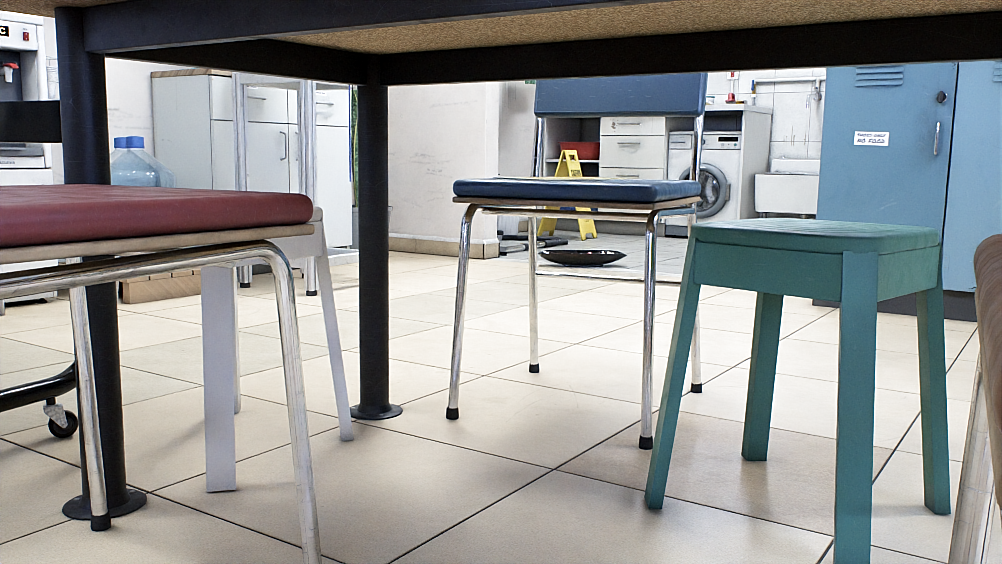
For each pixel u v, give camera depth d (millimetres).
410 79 1633
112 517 1256
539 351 2385
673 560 1150
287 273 940
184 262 823
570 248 5146
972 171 2846
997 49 1107
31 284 695
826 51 1221
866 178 3028
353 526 1241
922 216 2944
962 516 543
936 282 1256
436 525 1248
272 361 2224
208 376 1348
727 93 6148
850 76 3019
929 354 1278
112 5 1136
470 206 1731
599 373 2148
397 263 4301
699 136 1864
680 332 1273
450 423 1727
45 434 1624
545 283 3686
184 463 1483
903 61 1168
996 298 315
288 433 1651
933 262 1238
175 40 1074
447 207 4624
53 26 3327
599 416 1789
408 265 4228
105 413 1259
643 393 1585
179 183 3656
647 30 1313
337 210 4126
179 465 1473
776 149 6003
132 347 2360
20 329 2577
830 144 3081
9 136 1705
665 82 1881
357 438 1628
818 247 1121
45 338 2459
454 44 1508
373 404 1766
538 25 1279
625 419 1771
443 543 1190
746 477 1456
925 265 1218
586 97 1954
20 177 2887
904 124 2942
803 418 1796
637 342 2520
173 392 1923
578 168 5788
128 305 3008
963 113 2842
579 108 1960
